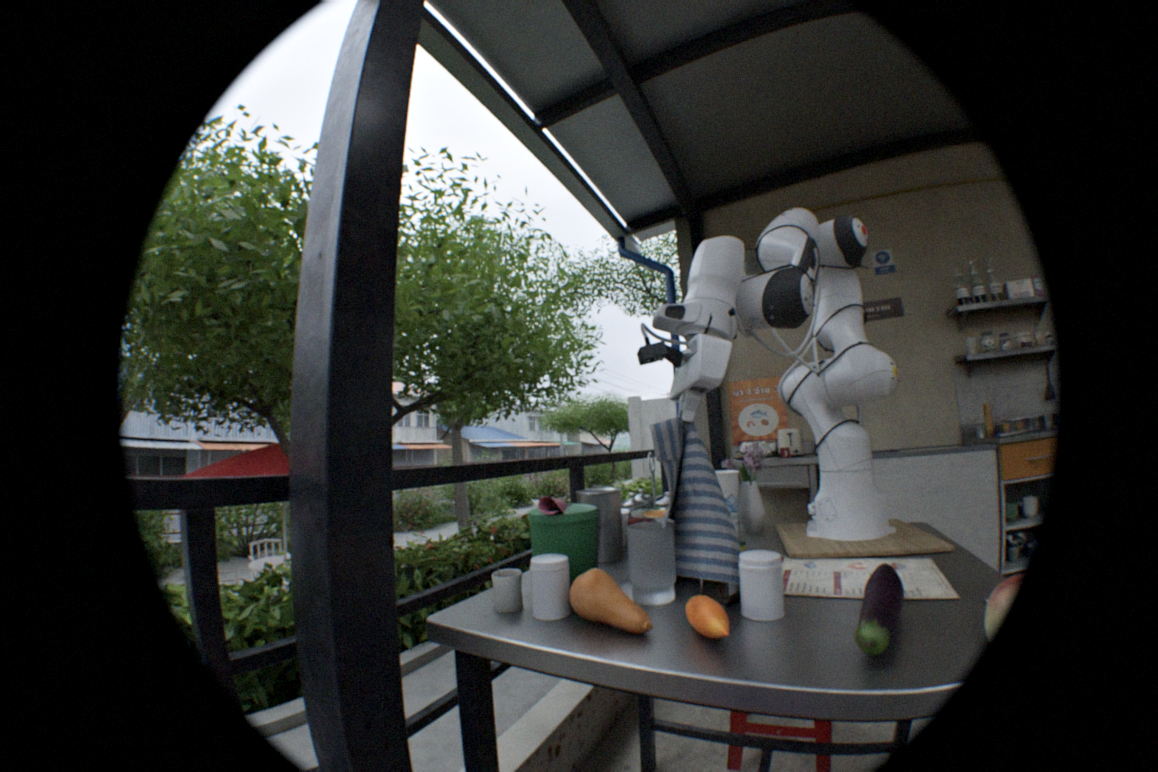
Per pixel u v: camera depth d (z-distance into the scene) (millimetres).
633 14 1803
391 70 607
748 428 3196
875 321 2849
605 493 838
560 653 453
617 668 420
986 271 2508
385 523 540
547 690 1592
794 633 449
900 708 297
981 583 483
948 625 394
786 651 409
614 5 1748
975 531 1970
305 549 486
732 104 2430
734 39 1867
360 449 520
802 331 3081
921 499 2125
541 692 1577
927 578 548
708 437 3332
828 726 978
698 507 598
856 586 567
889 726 1093
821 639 425
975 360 2389
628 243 3880
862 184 2949
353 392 520
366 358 542
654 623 517
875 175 2907
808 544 796
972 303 2460
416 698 1522
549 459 1236
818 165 3017
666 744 1213
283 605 1545
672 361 663
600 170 2992
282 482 569
